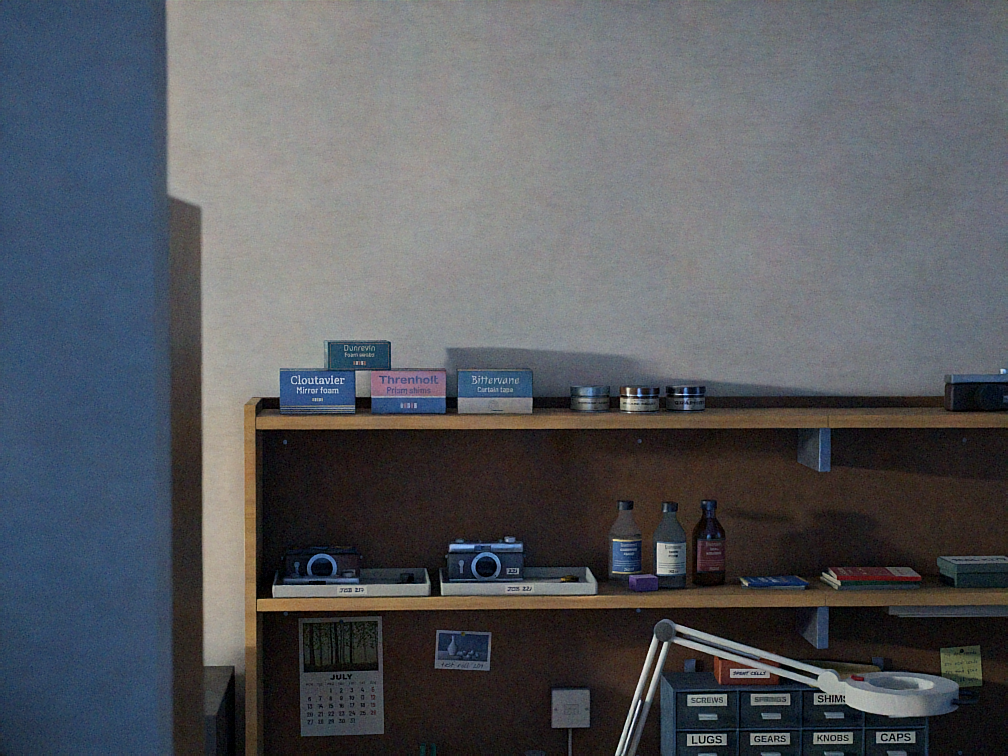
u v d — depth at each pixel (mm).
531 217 3464
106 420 1322
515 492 3473
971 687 3547
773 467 3501
